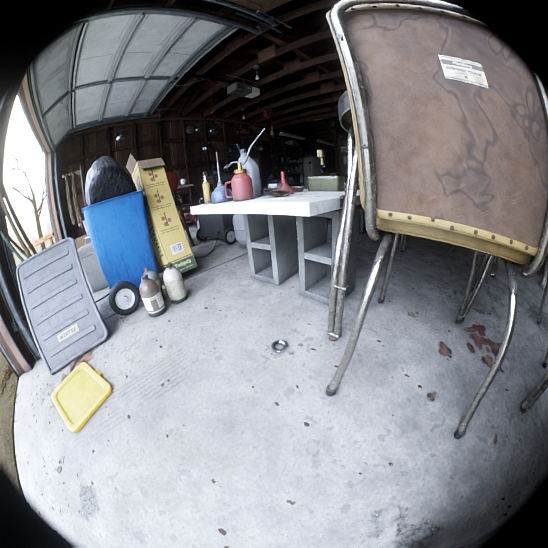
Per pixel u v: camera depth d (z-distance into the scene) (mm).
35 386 368
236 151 4935
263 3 507
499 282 843
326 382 527
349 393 483
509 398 269
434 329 637
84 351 610
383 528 146
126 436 350
